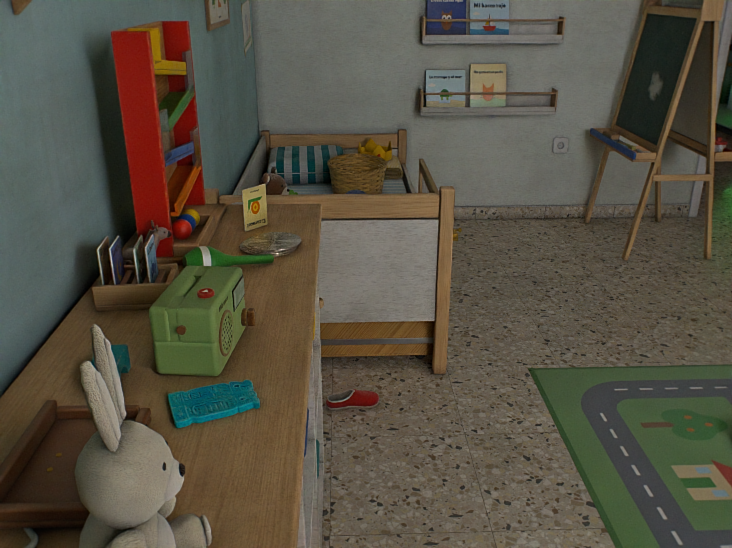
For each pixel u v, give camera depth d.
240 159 3.056
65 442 0.753
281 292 1.149
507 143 3.840
